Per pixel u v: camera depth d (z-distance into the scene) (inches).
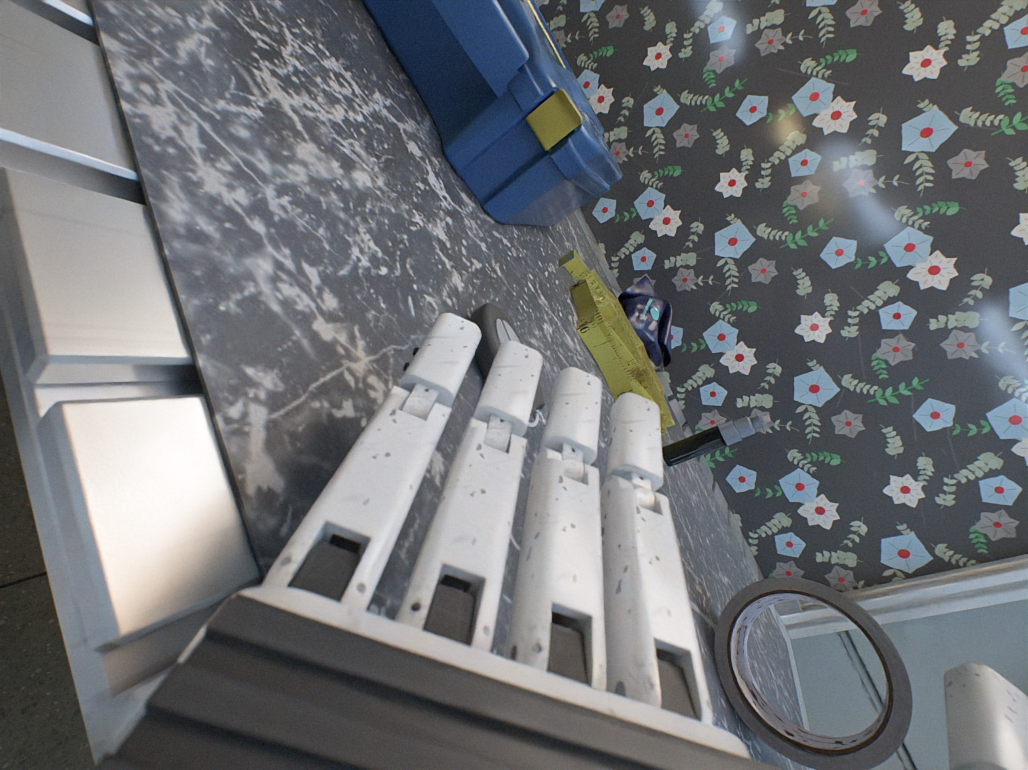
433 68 12.12
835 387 26.66
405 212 8.73
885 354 25.44
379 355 6.15
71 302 3.42
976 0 22.71
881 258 25.28
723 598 16.72
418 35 11.93
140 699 2.78
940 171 23.84
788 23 26.71
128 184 4.39
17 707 19.40
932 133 23.90
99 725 2.98
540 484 3.74
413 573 2.80
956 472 24.22
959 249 23.66
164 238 4.22
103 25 4.67
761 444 28.72
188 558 3.34
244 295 4.71
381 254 7.32
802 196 26.91
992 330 23.21
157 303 3.98
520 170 12.24
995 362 23.22
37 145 3.72
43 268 3.36
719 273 29.34
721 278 29.30
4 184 3.39
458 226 10.77
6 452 22.68
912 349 24.84
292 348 4.94
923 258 24.39
